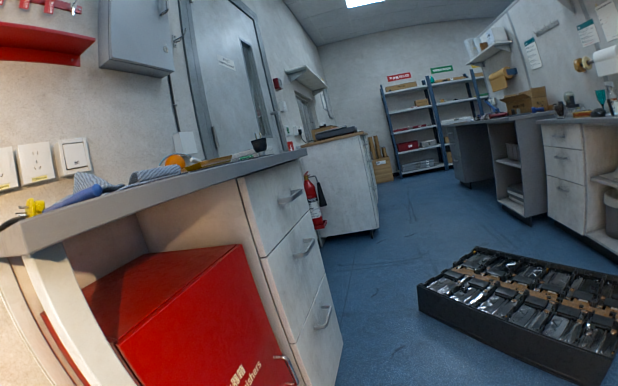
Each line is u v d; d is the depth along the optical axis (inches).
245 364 17.54
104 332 9.86
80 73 20.67
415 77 192.87
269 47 86.23
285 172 30.70
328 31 175.91
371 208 93.09
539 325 26.72
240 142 56.16
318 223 90.21
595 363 15.68
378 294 59.27
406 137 204.41
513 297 35.08
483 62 118.61
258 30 76.82
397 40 189.26
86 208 6.99
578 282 29.84
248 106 62.86
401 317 48.56
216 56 50.88
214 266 17.48
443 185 145.15
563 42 52.42
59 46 16.61
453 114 192.11
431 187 147.82
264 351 20.58
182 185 12.19
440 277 49.42
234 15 61.84
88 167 20.59
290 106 97.73
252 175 22.72
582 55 46.02
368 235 99.51
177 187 11.82
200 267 17.56
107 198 7.93
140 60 26.94
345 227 96.48
